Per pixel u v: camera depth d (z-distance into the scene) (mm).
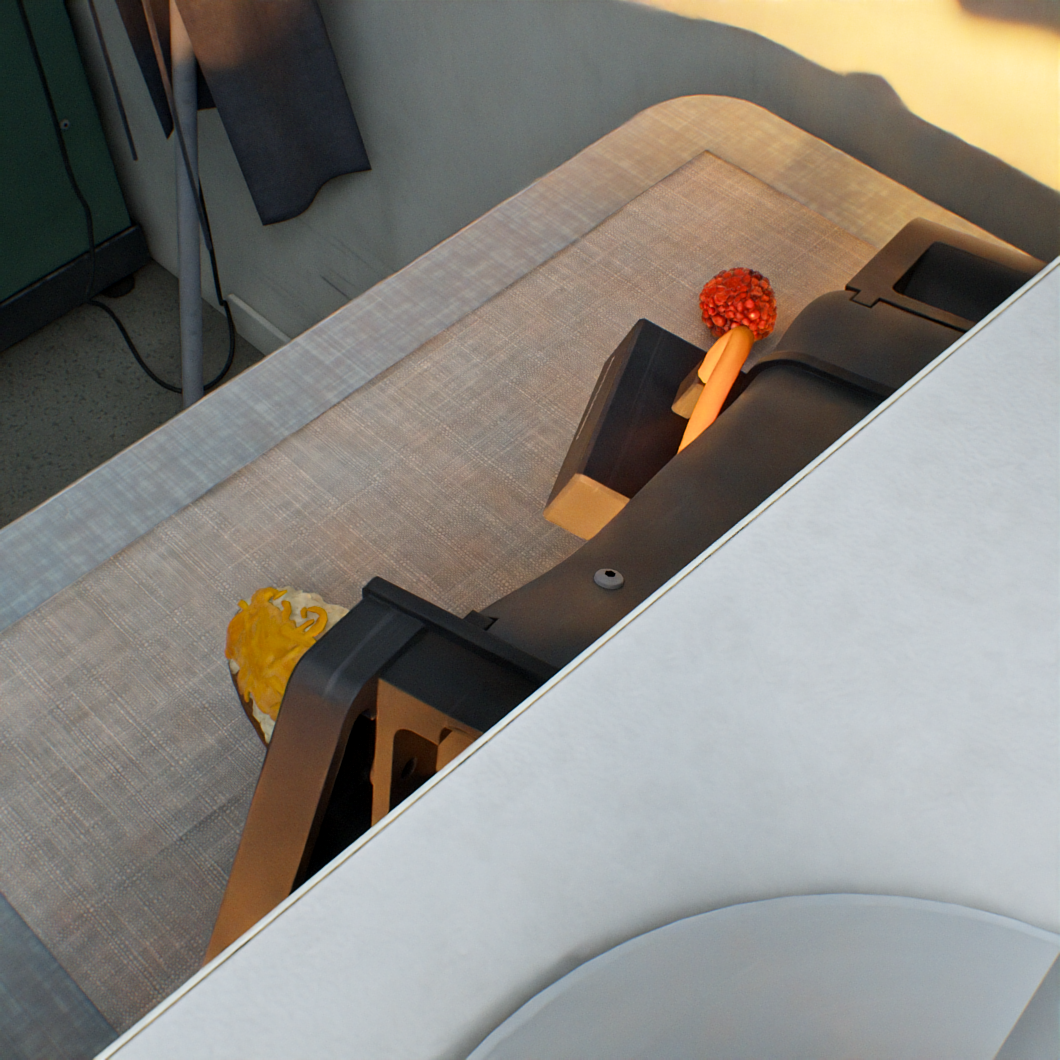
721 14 1197
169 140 2088
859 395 394
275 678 743
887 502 236
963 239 451
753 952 169
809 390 394
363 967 194
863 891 198
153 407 2195
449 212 1661
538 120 1449
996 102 1054
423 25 1498
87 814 779
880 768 208
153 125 2098
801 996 149
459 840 204
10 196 2105
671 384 514
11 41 1980
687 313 976
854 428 245
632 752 211
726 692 217
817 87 1167
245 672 757
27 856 766
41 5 1982
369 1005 191
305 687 298
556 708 216
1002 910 196
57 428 2178
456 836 205
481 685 300
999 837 202
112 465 920
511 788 209
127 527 891
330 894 201
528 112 1454
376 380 951
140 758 797
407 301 994
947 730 212
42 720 813
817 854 201
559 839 204
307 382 955
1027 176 1070
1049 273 264
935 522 233
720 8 1194
